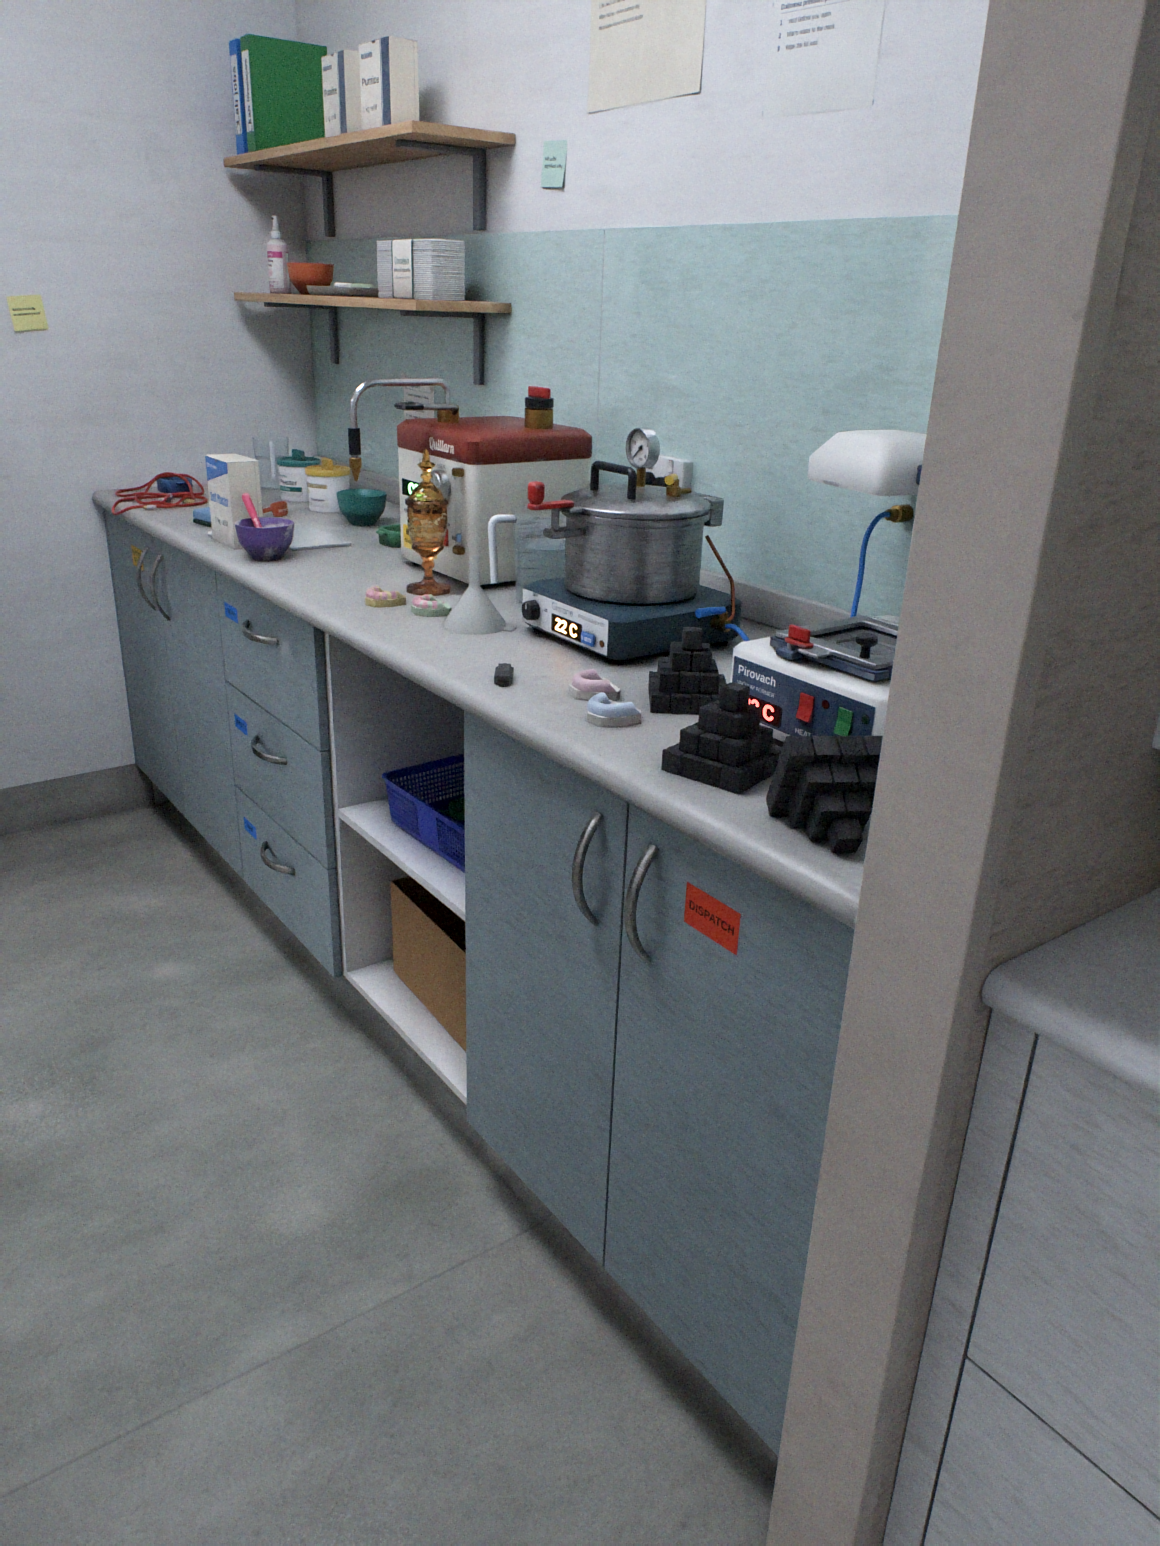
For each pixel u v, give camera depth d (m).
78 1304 1.657
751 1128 1.241
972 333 0.765
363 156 2.460
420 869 1.870
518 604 1.954
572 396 2.197
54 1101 2.065
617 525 1.618
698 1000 1.272
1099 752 0.905
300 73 2.640
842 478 1.461
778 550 1.841
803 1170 1.184
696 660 1.454
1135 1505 0.924
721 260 1.813
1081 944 0.957
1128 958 0.939
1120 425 0.769
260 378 3.033
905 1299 1.023
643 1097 1.405
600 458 2.166
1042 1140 0.925
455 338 2.492
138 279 2.783
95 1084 2.112
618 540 1.633
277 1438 1.474
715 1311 1.372
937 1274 1.056
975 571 0.801
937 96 1.462
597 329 2.096
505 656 1.670
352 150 2.361
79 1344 1.595
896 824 0.906
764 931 1.157
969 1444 1.063
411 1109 2.076
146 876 2.860
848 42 1.551
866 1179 1.019
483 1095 1.778
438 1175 1.923
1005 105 0.715
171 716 2.782
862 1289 1.053
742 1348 1.341
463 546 2.011
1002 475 0.769
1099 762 0.910
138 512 2.629
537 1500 1.409
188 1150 1.959
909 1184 0.976
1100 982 0.904
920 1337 1.081
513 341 2.318
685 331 1.911
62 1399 1.515
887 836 0.916
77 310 2.728
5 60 2.487
